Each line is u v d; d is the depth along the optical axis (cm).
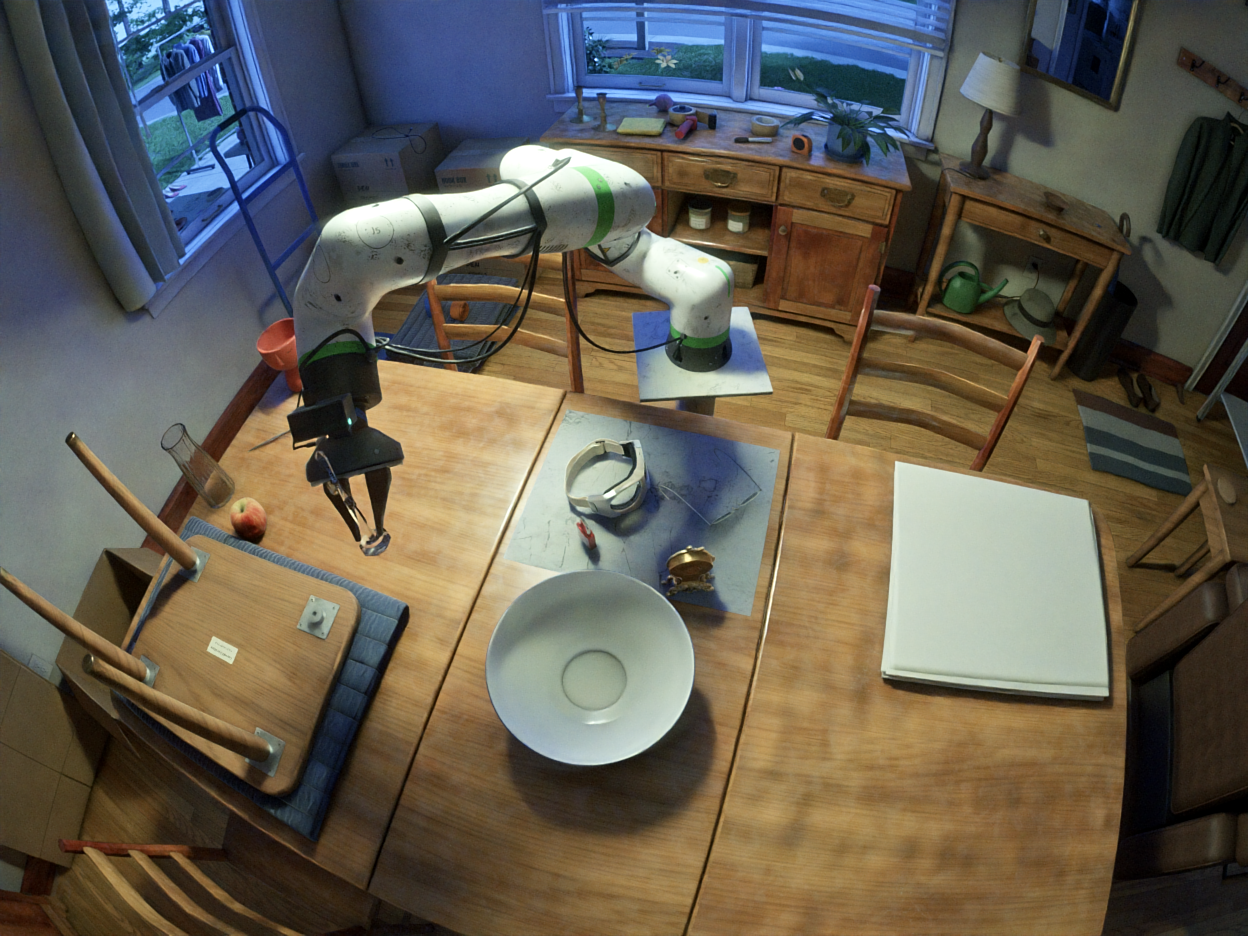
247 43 156.1
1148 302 198.1
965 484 101.8
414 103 235.2
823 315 226.6
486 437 115.8
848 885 66.1
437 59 214.1
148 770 136.0
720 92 209.8
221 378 205.5
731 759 79.6
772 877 68.2
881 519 101.4
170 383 178.4
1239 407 181.2
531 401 120.7
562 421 117.5
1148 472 189.3
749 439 113.2
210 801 133.5
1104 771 68.5
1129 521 177.9
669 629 85.7
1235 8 74.0
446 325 151.5
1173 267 177.7
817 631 90.2
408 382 125.9
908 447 203.6
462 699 86.1
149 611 87.8
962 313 217.5
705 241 221.2
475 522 104.6
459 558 100.5
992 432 121.6
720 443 112.8
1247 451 165.5
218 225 179.1
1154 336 209.3
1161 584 160.4
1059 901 56.7
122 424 157.9
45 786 105.4
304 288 61.3
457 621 93.7
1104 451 197.2
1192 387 216.0
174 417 183.6
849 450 110.5
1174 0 89.7
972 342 110.9
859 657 87.1
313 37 188.0
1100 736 72.4
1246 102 98.4
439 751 81.1
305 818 70.2
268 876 88.5
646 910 66.6
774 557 99.0
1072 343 202.9
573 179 75.4
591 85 220.5
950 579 90.9
